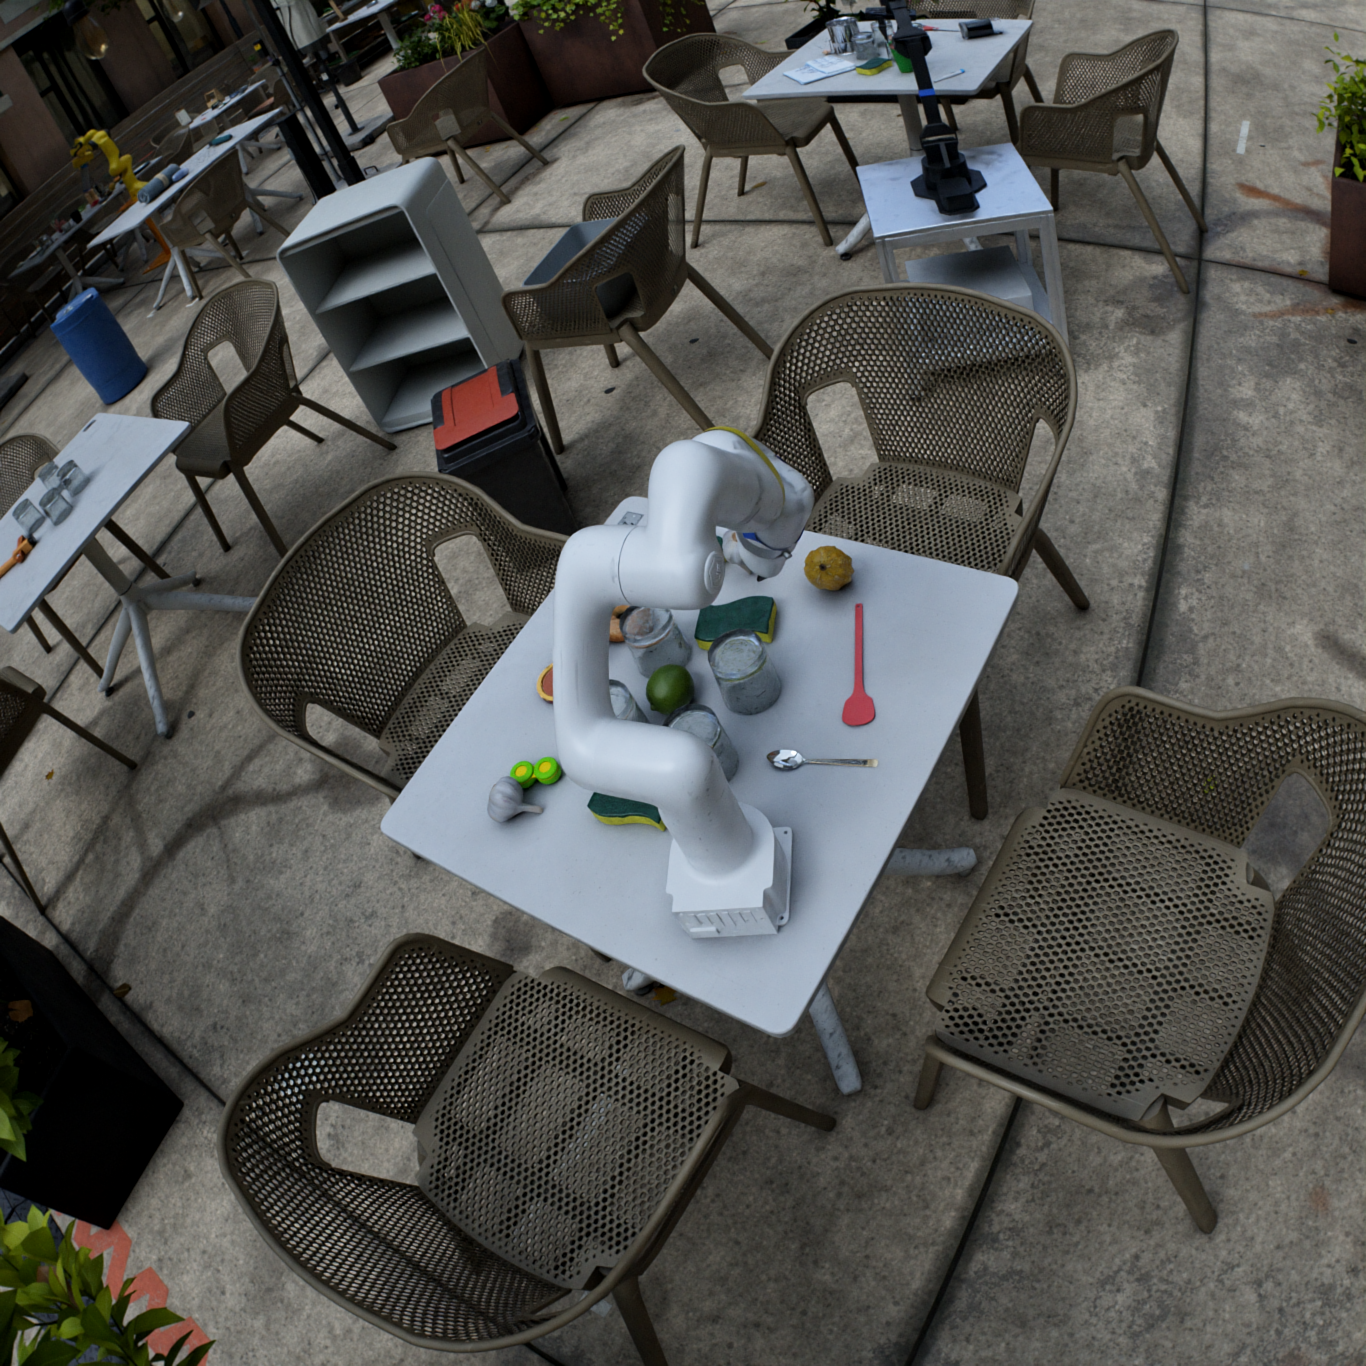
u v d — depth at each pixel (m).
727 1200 1.675
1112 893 1.357
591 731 1.051
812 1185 1.649
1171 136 3.479
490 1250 1.292
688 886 1.153
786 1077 1.791
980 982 1.343
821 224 3.442
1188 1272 1.332
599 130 5.107
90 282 6.770
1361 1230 1.245
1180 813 1.365
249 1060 2.139
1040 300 2.716
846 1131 1.693
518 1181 1.363
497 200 4.833
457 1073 1.490
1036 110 2.536
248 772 2.729
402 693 2.033
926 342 1.822
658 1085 1.393
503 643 2.049
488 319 3.330
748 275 3.527
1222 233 2.956
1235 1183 1.396
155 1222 1.921
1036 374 1.693
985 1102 1.647
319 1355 1.643
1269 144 3.286
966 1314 1.421
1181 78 3.852
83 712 3.224
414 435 3.532
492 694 1.539
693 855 1.112
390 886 2.331
